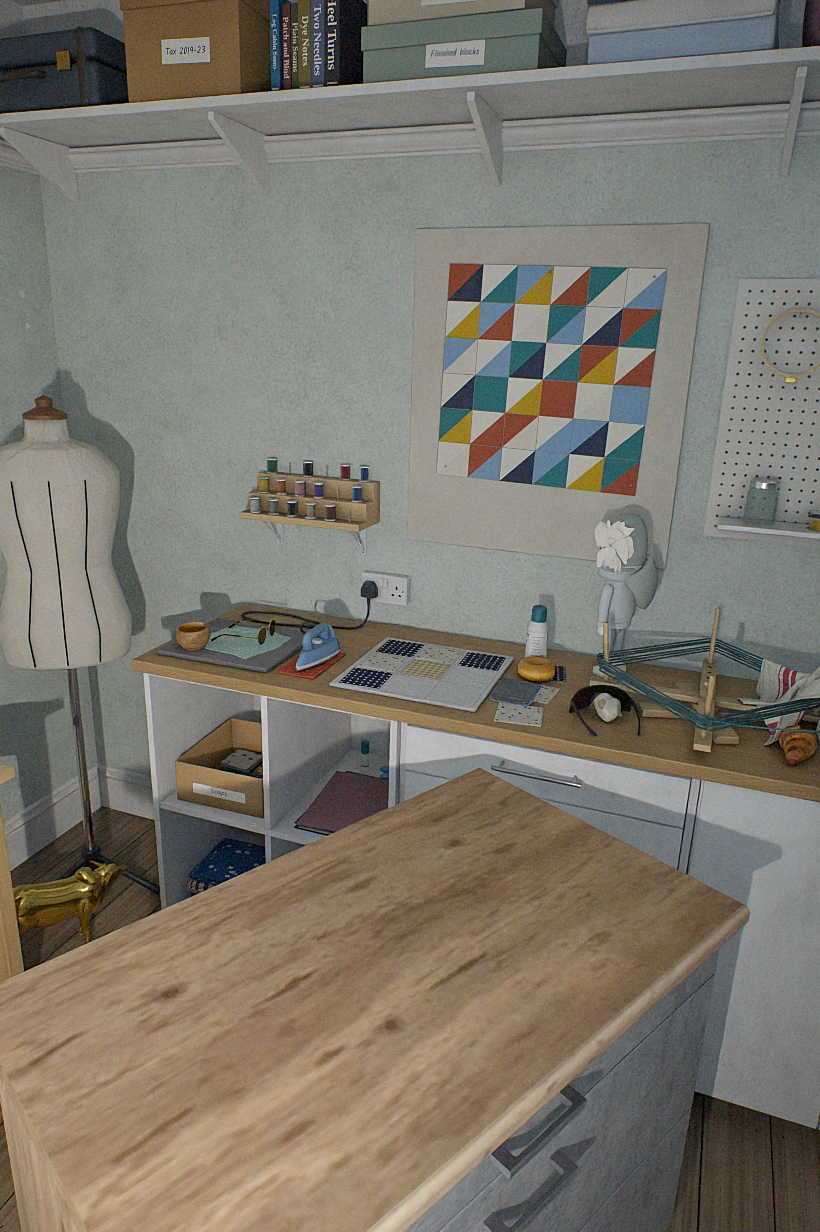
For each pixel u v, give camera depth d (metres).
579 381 2.082
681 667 2.210
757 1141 1.869
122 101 2.111
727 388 1.964
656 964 1.201
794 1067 1.818
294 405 2.398
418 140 2.050
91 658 2.343
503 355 2.131
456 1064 1.023
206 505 2.602
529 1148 1.016
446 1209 0.977
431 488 2.304
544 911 1.307
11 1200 1.693
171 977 1.149
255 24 1.950
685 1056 1.403
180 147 2.274
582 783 1.810
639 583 1.978
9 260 2.425
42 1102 0.956
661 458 2.065
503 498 2.238
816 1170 1.807
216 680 2.052
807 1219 1.703
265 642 2.245
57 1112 0.944
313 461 2.427
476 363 2.161
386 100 1.849
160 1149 0.905
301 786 2.315
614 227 1.957
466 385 2.186
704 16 1.558
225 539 2.613
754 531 1.927
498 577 2.323
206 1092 0.975
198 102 1.949
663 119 1.850
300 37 1.900
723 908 1.327
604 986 1.156
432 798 1.624
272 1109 0.956
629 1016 1.113
